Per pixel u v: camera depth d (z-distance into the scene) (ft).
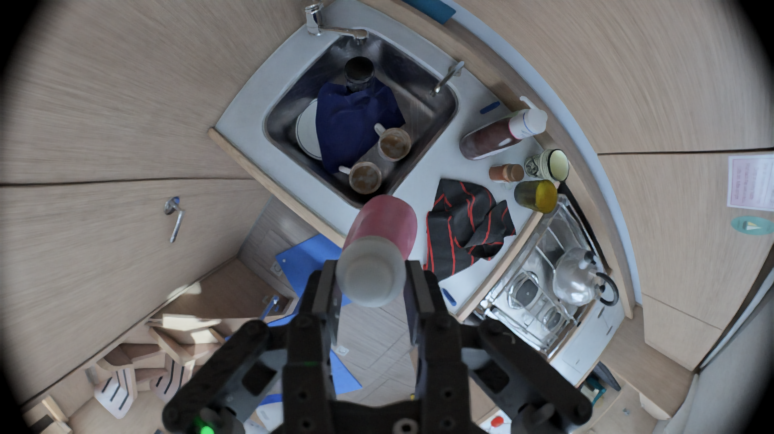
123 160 0.663
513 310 2.198
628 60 0.358
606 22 0.313
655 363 1.290
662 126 0.399
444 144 1.717
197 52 0.756
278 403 1.320
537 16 0.560
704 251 0.381
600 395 4.085
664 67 0.230
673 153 0.410
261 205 4.210
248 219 3.962
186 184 1.535
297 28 1.419
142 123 0.690
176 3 0.356
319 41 1.483
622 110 0.582
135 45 0.327
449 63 1.619
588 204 1.801
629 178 0.833
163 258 1.661
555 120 1.671
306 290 0.318
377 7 1.433
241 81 1.401
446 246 1.775
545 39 0.652
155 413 1.405
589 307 2.185
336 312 0.311
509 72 1.567
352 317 4.999
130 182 0.795
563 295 1.903
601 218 1.762
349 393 5.369
